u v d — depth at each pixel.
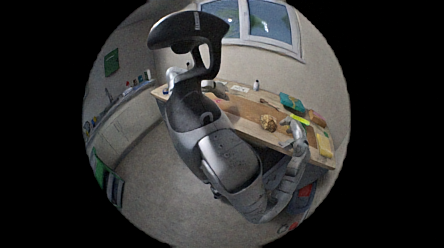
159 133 1.589
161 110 1.015
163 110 0.971
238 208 0.102
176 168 1.114
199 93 0.168
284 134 0.406
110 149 0.705
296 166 0.143
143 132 1.459
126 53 0.794
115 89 0.928
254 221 0.093
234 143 0.132
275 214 0.089
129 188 0.632
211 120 0.154
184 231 0.376
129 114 1.058
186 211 0.651
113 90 0.885
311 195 0.358
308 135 0.374
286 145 0.249
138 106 1.187
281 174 0.497
